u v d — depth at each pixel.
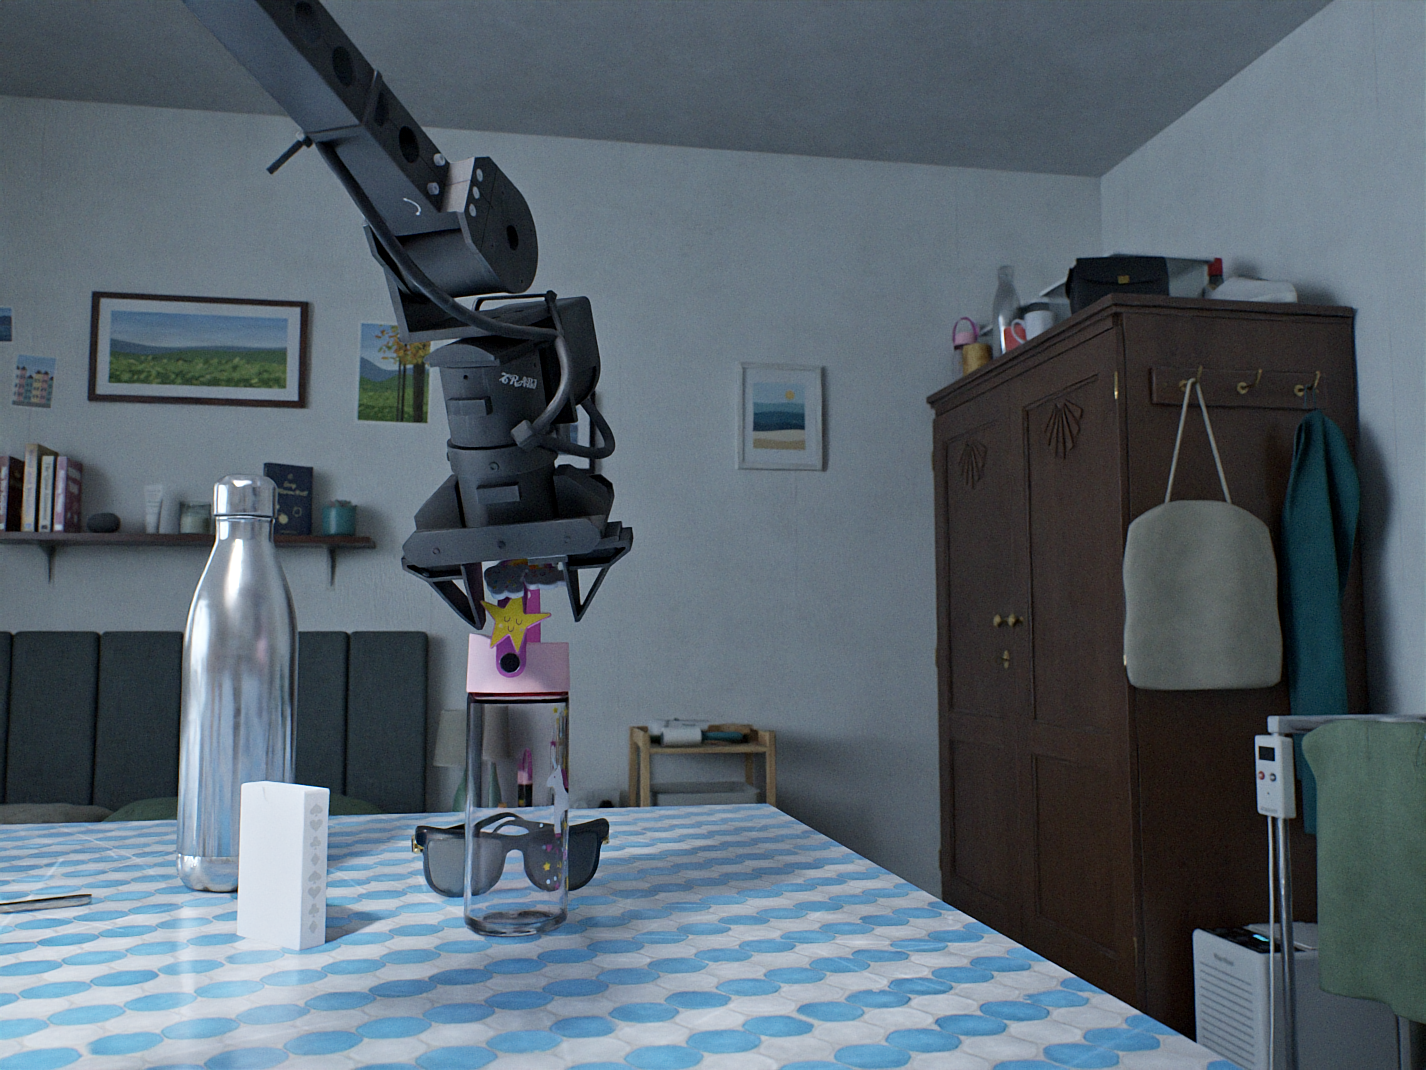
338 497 3.371
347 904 0.823
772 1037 0.543
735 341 3.625
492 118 3.451
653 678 3.489
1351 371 2.723
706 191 3.650
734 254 3.649
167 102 3.345
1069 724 2.811
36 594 3.204
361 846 1.060
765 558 3.583
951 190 3.800
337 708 3.250
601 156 3.599
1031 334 3.144
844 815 3.558
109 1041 0.540
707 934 0.736
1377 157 2.681
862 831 3.564
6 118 3.297
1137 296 2.624
